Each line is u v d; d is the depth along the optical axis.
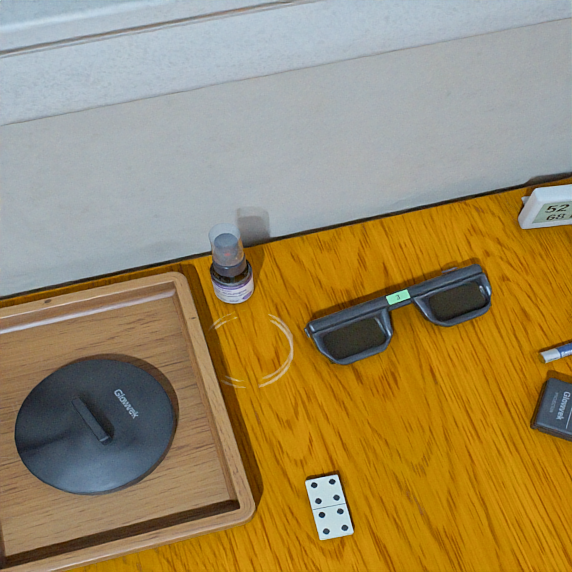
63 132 0.485
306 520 0.555
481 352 0.617
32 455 0.553
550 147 0.671
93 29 0.377
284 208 0.652
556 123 0.634
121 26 0.379
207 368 0.580
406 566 0.539
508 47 0.519
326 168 0.608
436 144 0.616
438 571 0.538
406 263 0.657
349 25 0.440
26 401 0.572
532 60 0.541
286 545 0.547
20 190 0.531
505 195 0.690
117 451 0.554
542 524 0.553
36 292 0.681
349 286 0.646
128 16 0.374
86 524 0.545
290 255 0.661
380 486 0.566
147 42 0.417
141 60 0.424
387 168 0.633
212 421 0.579
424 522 0.554
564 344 0.620
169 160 0.543
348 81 0.510
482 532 0.550
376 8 0.435
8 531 0.542
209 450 0.570
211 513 0.547
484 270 0.653
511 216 0.679
